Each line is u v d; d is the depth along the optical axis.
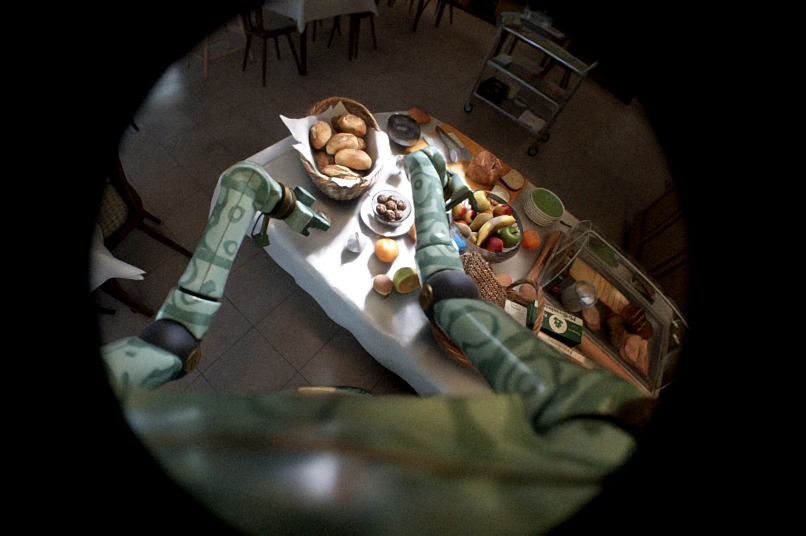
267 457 0.066
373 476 0.064
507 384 0.238
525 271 0.861
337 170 0.751
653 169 3.255
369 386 1.309
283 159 0.877
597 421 0.136
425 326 0.708
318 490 0.051
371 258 0.769
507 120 2.759
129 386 0.112
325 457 0.073
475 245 0.740
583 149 2.876
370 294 0.718
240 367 1.227
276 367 1.263
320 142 0.809
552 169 2.504
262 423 0.107
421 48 3.243
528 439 0.135
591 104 3.725
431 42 3.424
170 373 0.312
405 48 3.146
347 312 0.729
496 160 0.949
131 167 1.595
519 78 2.148
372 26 2.701
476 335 0.294
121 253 1.330
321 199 0.831
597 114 3.578
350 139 0.827
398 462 0.081
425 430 0.128
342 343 1.378
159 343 0.320
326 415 0.122
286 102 2.180
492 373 0.260
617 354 0.752
